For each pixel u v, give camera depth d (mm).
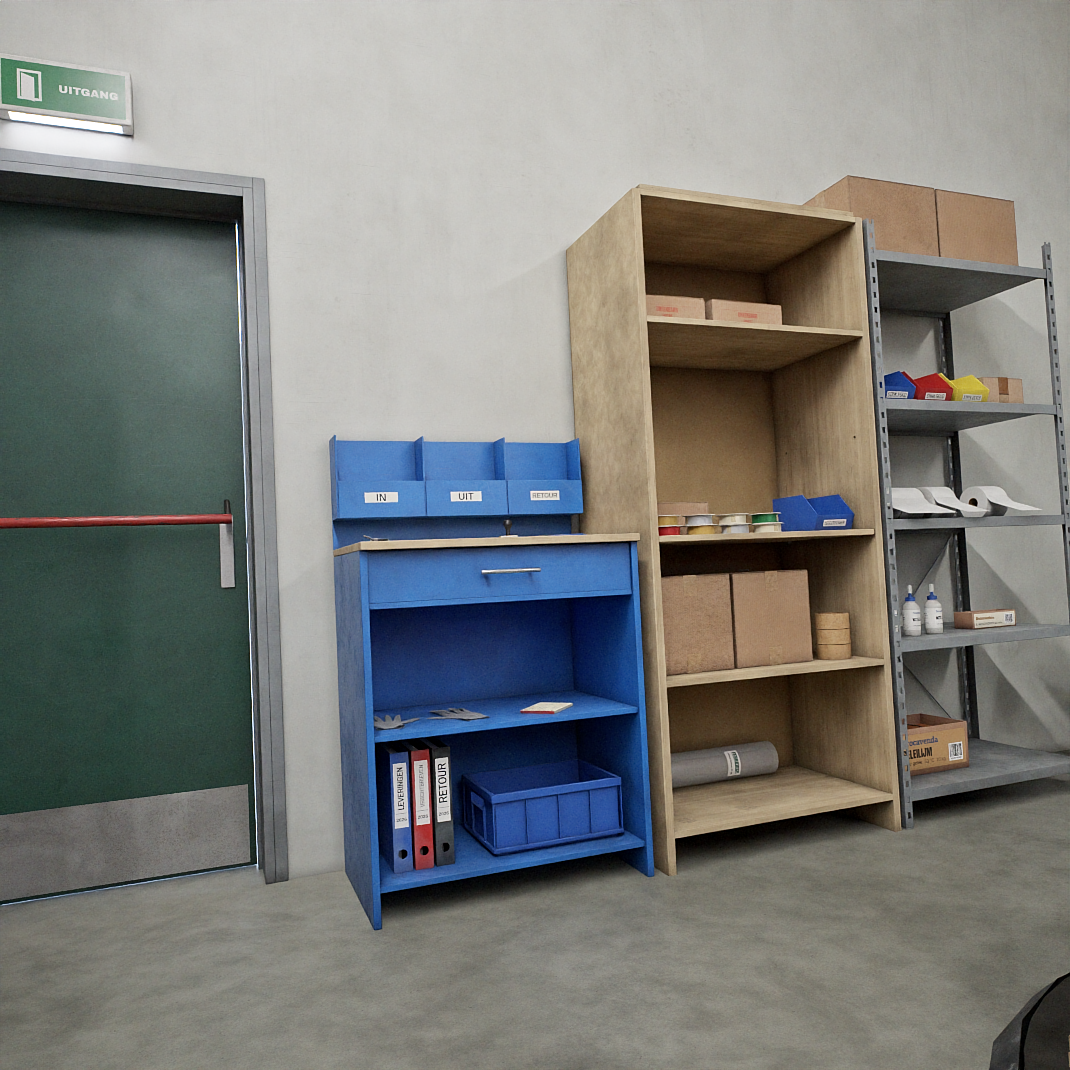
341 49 2772
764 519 2757
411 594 2254
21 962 2072
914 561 3502
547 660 2870
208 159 2605
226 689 2694
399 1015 1734
